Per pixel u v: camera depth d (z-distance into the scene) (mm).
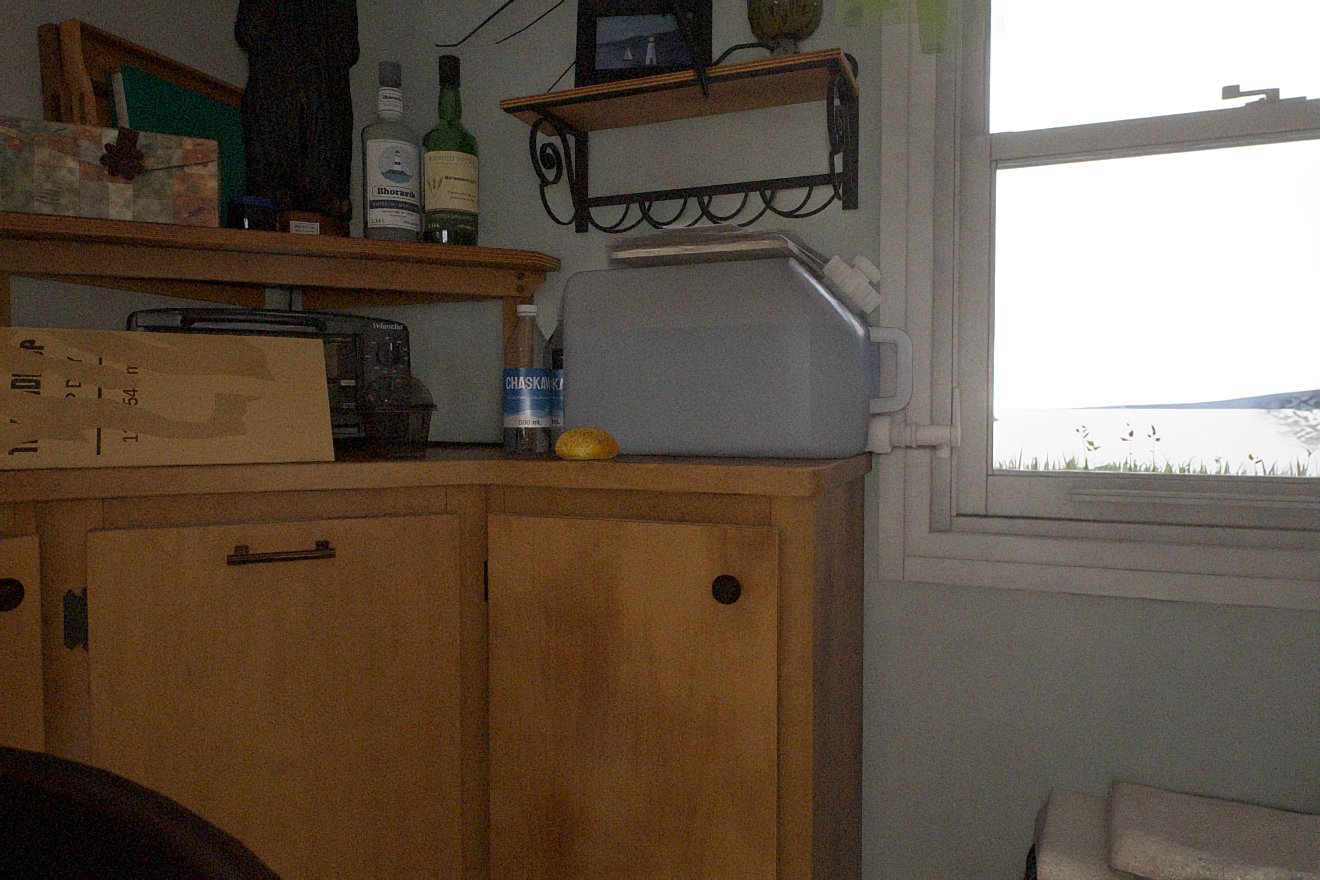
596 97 1178
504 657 1005
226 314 1089
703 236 993
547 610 981
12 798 282
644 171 1322
